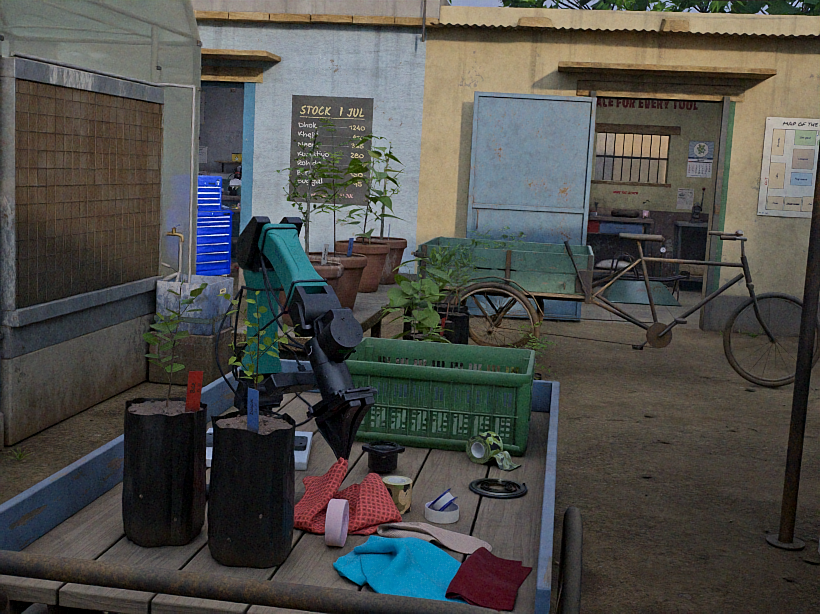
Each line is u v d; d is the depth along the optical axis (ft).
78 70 16.163
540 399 7.922
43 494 4.842
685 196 41.353
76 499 5.186
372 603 3.339
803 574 11.499
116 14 17.349
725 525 12.993
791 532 12.339
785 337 29.345
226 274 34.562
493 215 29.792
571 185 29.678
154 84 18.911
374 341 7.660
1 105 14.110
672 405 19.822
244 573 4.550
